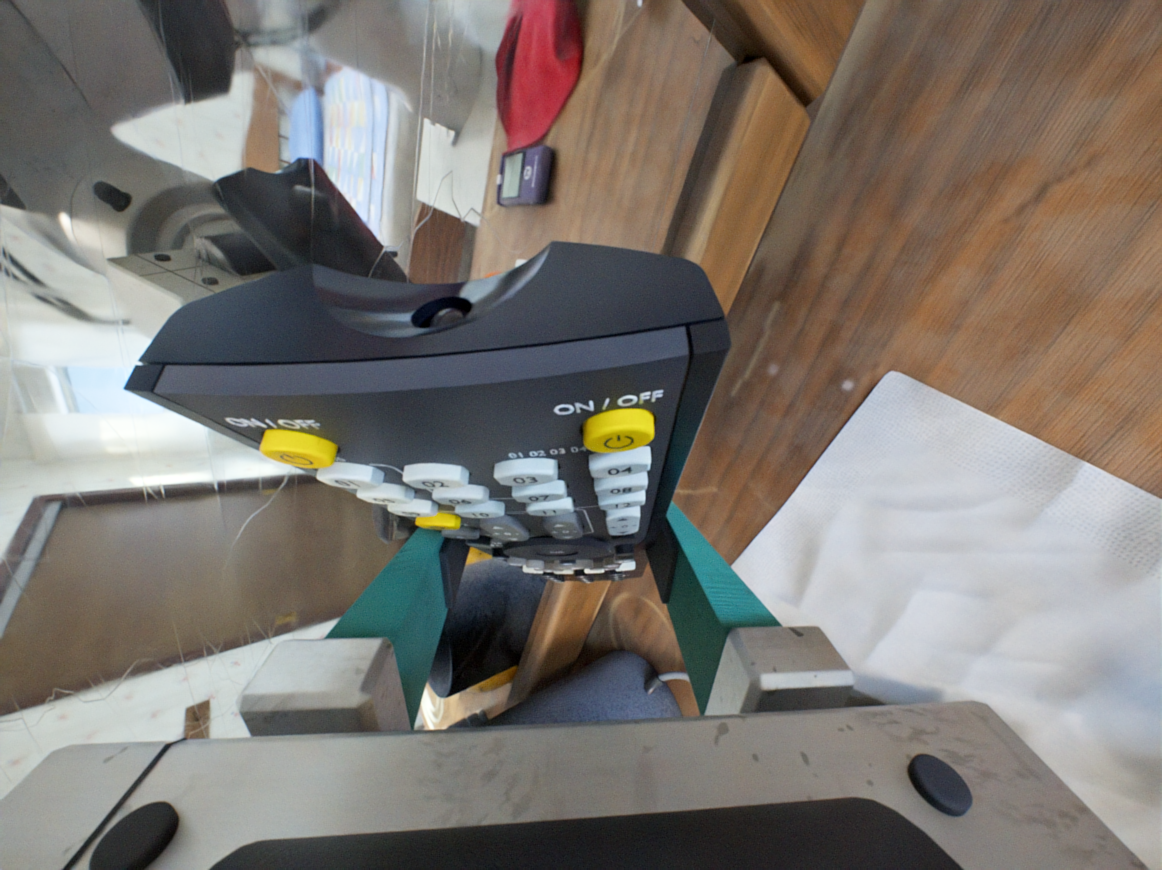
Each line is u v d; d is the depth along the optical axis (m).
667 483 0.064
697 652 0.090
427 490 0.060
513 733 0.052
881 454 0.206
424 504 0.066
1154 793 0.146
